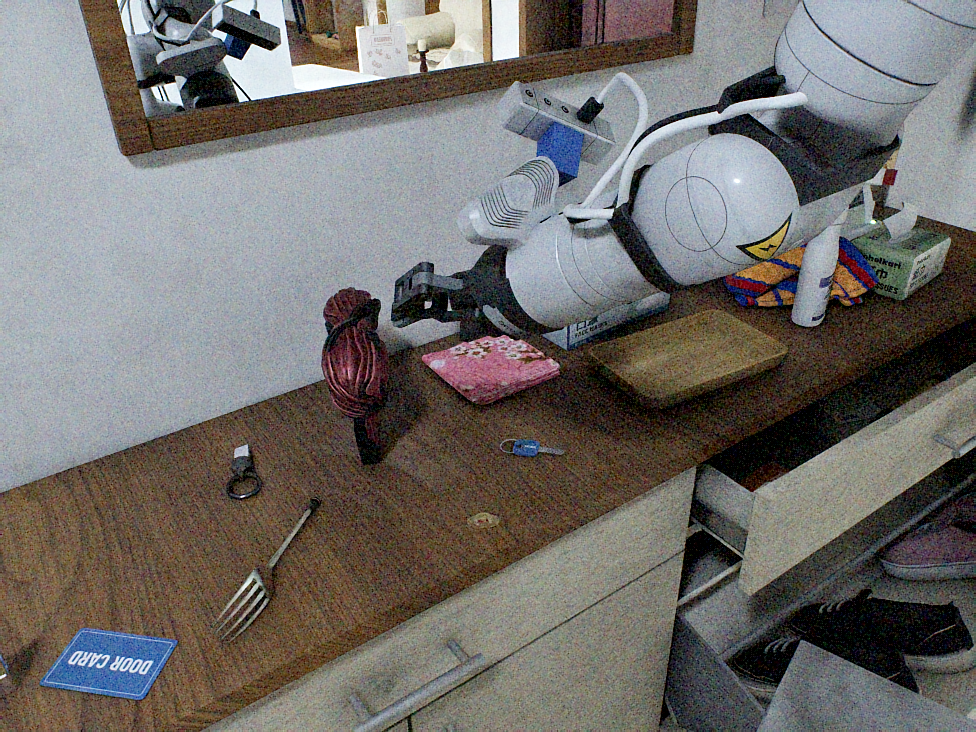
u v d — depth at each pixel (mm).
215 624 629
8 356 743
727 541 869
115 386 814
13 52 646
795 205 377
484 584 714
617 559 829
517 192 519
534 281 509
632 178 426
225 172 786
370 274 934
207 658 602
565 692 887
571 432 835
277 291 874
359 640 632
